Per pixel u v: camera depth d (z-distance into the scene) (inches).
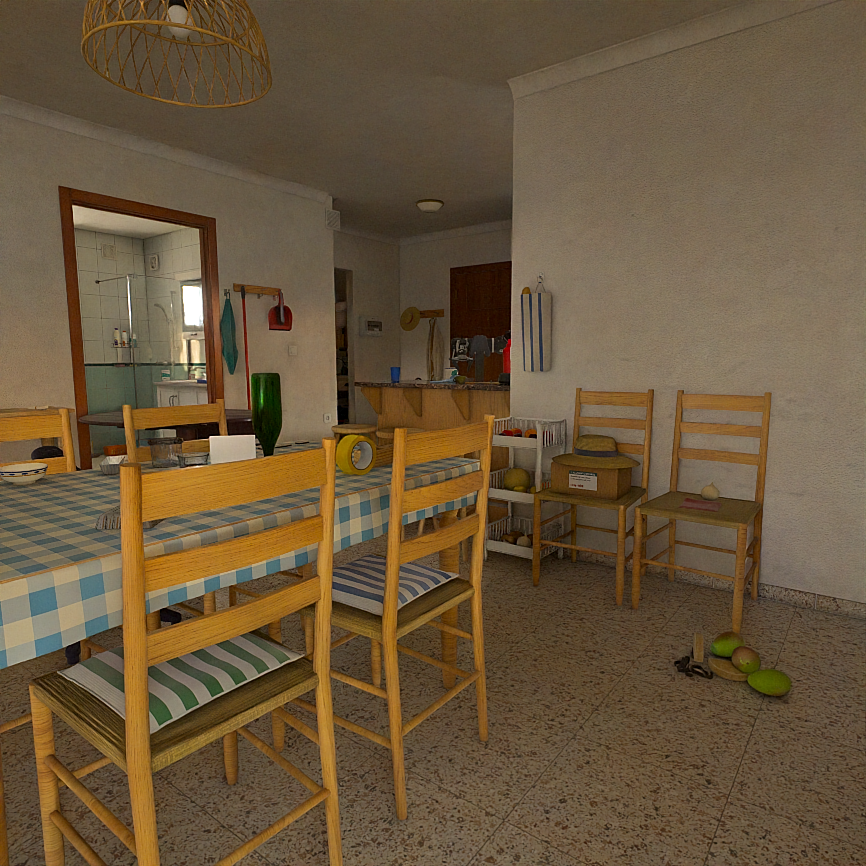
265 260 186.18
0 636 33.54
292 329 196.55
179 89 124.45
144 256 276.83
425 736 66.65
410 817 54.85
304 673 46.35
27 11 96.52
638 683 77.37
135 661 34.37
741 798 57.03
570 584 111.52
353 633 72.27
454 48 108.57
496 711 71.34
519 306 127.51
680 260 107.12
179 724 39.96
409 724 55.42
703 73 101.86
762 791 57.94
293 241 194.30
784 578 102.24
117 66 114.64
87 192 143.65
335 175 182.71
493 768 61.39
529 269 125.21
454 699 73.90
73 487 58.69
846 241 92.32
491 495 122.24
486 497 62.58
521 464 131.15
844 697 73.94
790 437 99.56
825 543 98.08
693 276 106.09
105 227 252.09
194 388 229.00
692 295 106.51
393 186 194.54
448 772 60.82
